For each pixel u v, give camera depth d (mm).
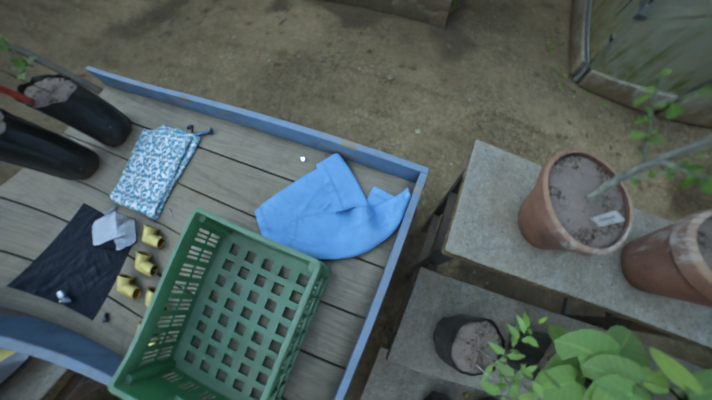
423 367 727
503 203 601
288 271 673
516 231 581
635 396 373
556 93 1804
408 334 757
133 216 714
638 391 379
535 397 466
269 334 615
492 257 564
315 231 699
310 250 650
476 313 772
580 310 1343
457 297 787
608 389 384
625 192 429
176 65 1894
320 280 586
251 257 682
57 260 670
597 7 1757
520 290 1386
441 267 1427
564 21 2084
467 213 593
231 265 676
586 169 447
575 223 417
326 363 608
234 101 1755
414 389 930
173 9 2127
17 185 745
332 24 1986
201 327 626
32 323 600
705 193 1564
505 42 1961
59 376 822
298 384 591
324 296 655
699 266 390
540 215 461
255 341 619
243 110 730
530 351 611
